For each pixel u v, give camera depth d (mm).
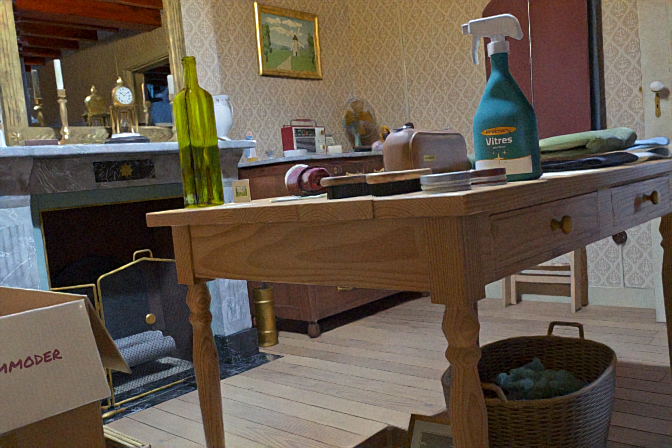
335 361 2692
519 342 1890
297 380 2487
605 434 1571
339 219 910
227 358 2790
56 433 809
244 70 3462
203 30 2876
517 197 864
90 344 825
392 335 3029
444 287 842
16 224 2150
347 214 898
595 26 3010
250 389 2432
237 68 3426
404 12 3829
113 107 2376
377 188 920
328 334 3169
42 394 762
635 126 3018
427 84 3780
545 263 3212
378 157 3510
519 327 2948
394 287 908
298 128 3220
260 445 1900
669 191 1578
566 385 1621
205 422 1288
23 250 2162
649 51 2685
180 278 1274
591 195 1181
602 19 3060
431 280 855
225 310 2803
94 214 2780
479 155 1022
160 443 1991
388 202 845
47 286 2296
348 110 3774
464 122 3641
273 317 3064
